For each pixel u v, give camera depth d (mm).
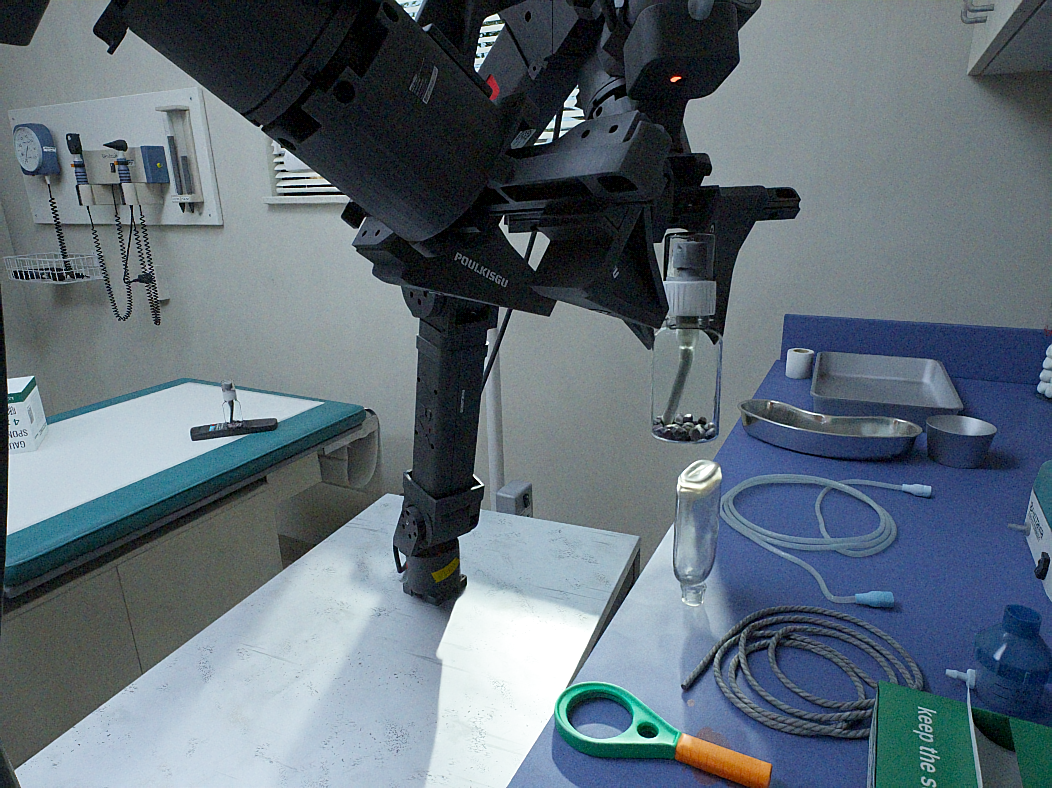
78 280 2385
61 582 1128
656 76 327
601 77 405
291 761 554
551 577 801
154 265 2287
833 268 1352
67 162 2330
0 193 2605
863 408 1043
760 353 1465
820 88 1276
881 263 1311
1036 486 693
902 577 661
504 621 723
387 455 2060
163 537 1271
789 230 1370
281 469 1539
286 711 607
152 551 1254
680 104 363
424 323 629
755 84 1323
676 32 309
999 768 407
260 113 196
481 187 223
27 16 217
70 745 575
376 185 215
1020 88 1144
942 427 954
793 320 1395
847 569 677
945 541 723
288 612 748
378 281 1886
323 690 631
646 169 186
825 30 1246
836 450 927
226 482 1332
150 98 2060
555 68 442
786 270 1394
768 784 429
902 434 957
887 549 711
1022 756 396
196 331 2305
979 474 880
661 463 1647
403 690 628
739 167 1379
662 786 441
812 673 537
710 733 482
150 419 1607
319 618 736
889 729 417
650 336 349
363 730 583
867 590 642
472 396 662
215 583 1390
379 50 192
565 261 216
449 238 244
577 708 508
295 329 2087
